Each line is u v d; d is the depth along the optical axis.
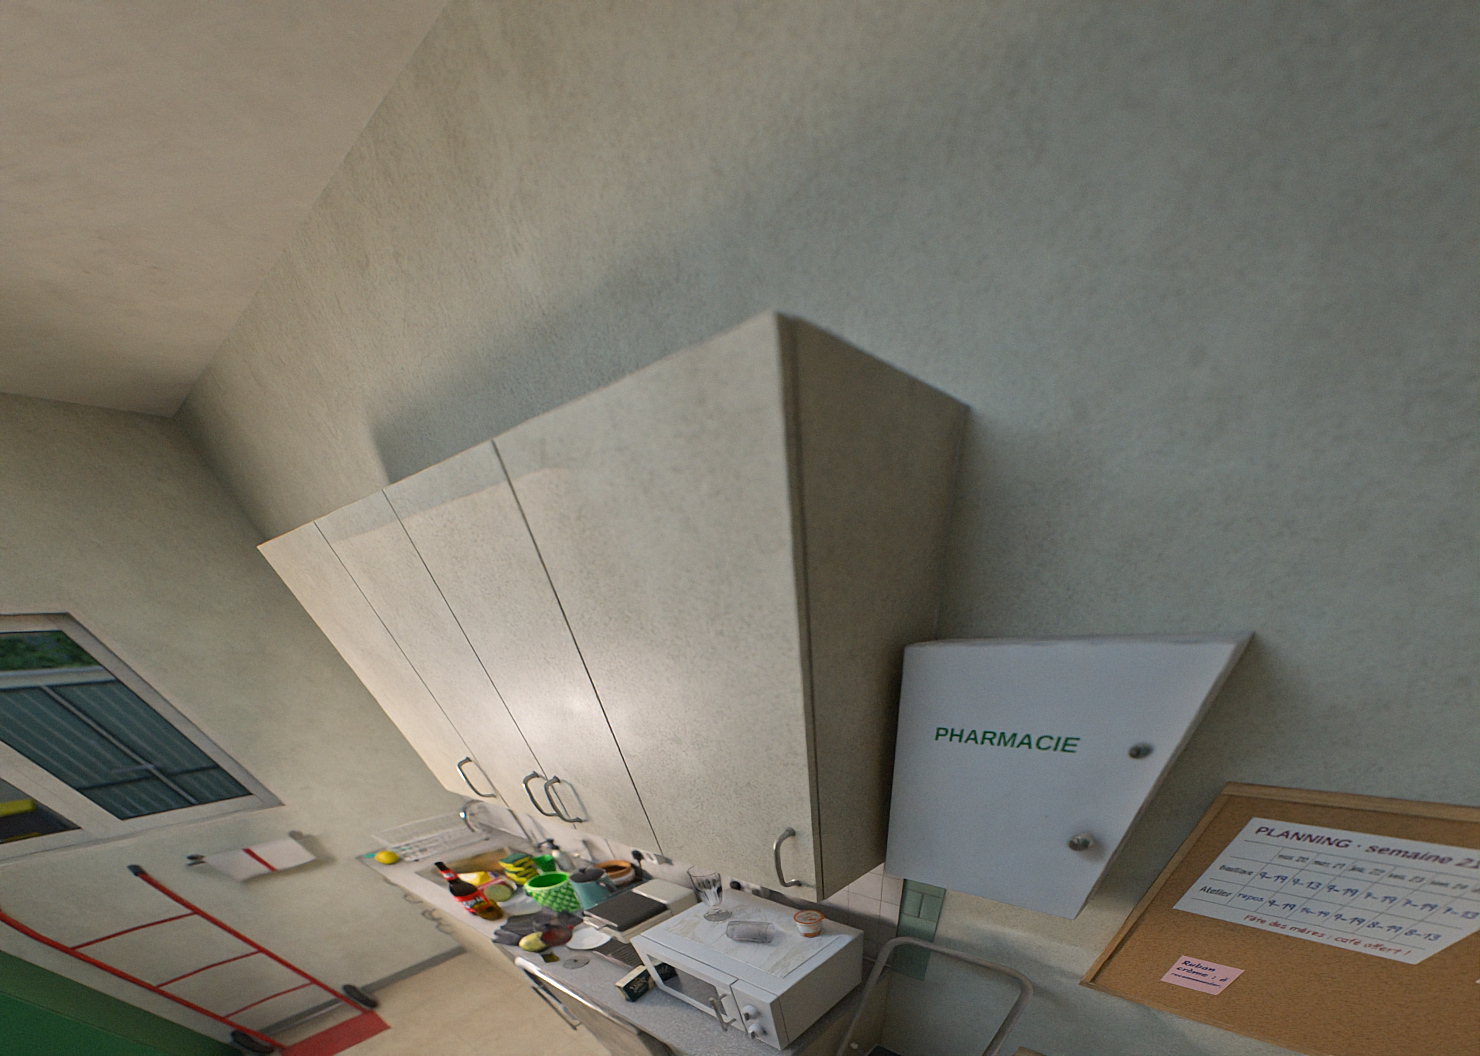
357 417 1.007
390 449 1.020
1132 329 0.426
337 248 0.772
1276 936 0.718
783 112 0.446
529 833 2.116
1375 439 0.400
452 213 0.650
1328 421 0.406
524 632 0.745
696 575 0.513
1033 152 0.393
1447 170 0.319
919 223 0.449
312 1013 2.436
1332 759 0.554
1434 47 0.298
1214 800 0.633
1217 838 0.668
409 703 1.204
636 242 0.568
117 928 1.812
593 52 0.483
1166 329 0.417
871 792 0.778
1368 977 0.688
